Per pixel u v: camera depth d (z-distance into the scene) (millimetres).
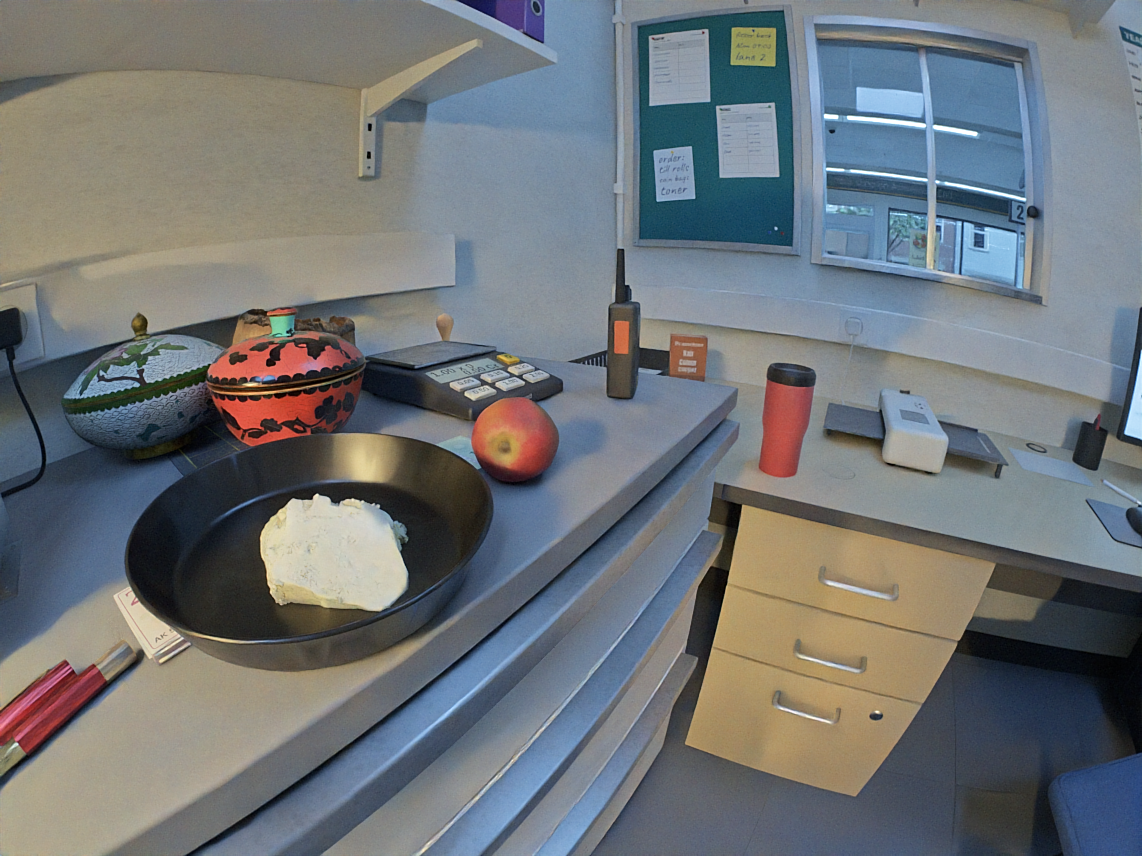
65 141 272
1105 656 750
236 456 278
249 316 467
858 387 1150
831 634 685
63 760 84
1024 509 564
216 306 491
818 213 1072
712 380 1353
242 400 331
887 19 753
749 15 949
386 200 725
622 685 407
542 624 257
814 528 664
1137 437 561
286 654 147
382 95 597
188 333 499
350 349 404
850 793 724
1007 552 475
